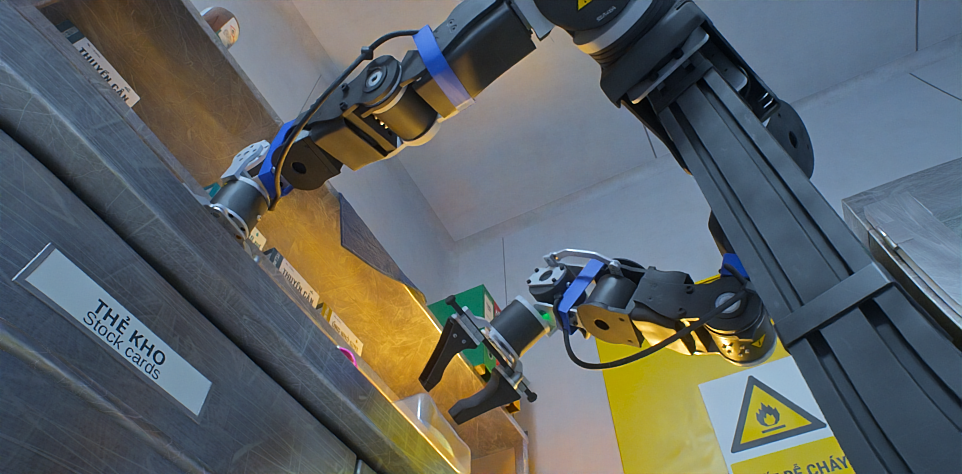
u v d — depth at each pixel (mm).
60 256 324
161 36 1029
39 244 316
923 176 1253
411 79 579
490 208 2701
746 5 2148
